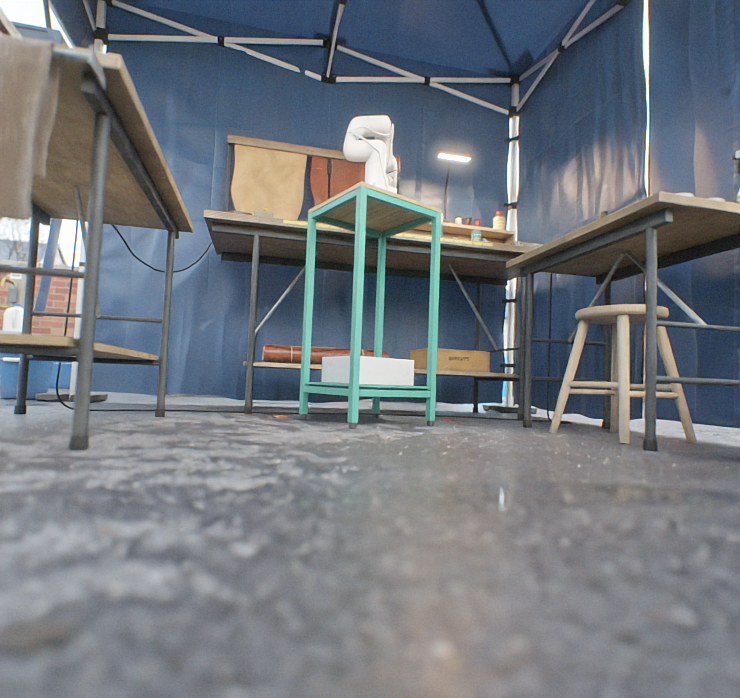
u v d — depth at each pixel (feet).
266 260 8.480
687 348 5.890
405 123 9.745
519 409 7.671
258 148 8.717
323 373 6.092
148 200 5.213
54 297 16.911
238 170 8.662
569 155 8.411
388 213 6.168
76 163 4.353
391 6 8.808
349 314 9.325
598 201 7.666
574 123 8.280
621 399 4.867
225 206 8.585
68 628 0.961
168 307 5.831
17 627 0.958
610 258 5.940
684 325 4.424
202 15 8.945
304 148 8.867
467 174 10.006
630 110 7.087
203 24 8.948
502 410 9.417
